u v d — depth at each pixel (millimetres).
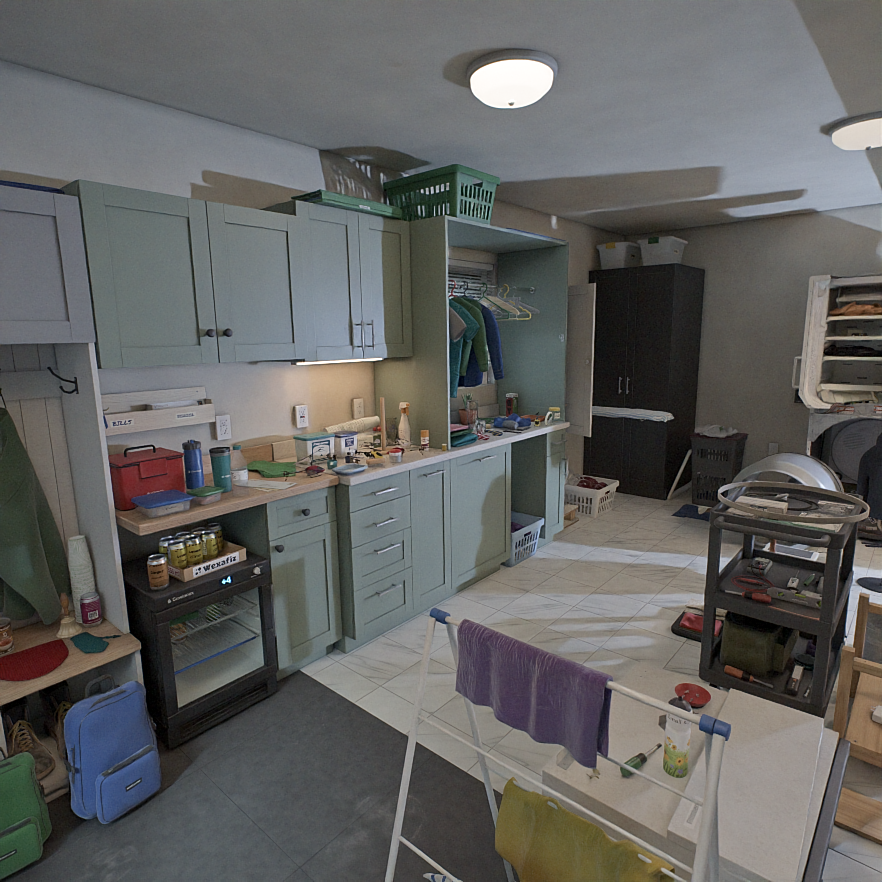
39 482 2142
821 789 1487
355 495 2643
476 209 3336
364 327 2924
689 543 4197
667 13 1761
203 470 2677
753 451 5379
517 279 4173
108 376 2347
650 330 5059
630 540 4277
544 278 4029
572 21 1798
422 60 2037
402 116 2557
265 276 2423
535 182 3720
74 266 1868
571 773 1555
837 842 1740
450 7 1709
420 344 3167
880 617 2708
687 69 2142
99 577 2228
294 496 2469
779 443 5228
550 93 2337
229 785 2001
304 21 1772
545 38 1899
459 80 2203
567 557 3974
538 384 4187
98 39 1858
